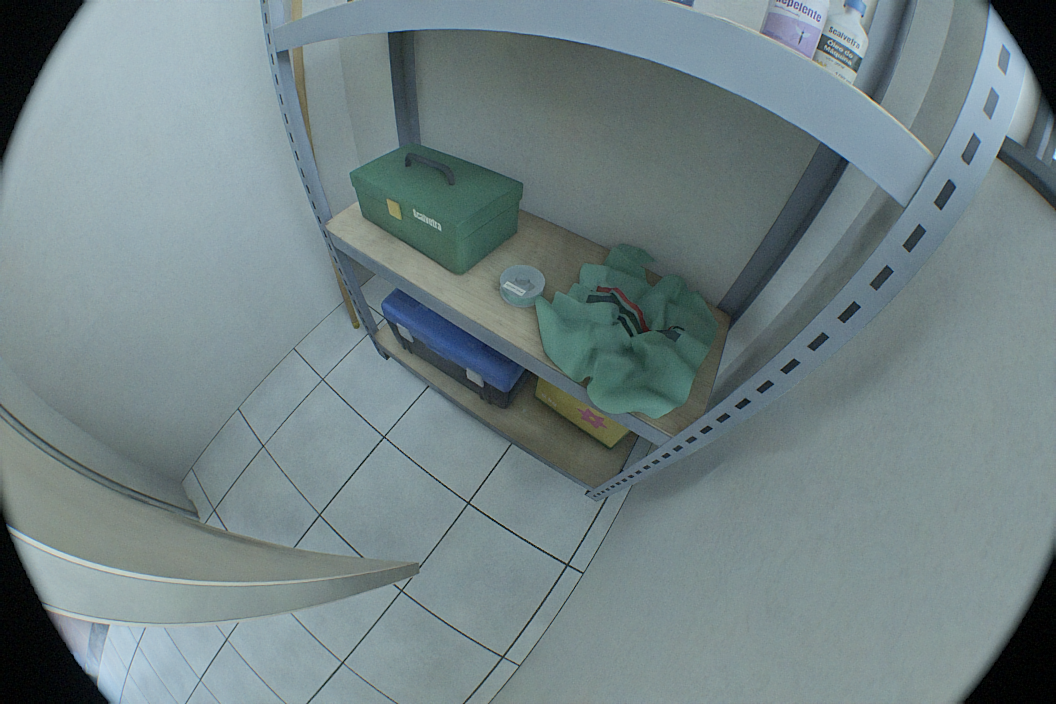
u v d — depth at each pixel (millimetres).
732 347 619
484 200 487
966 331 96
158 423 524
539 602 665
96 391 302
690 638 224
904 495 110
